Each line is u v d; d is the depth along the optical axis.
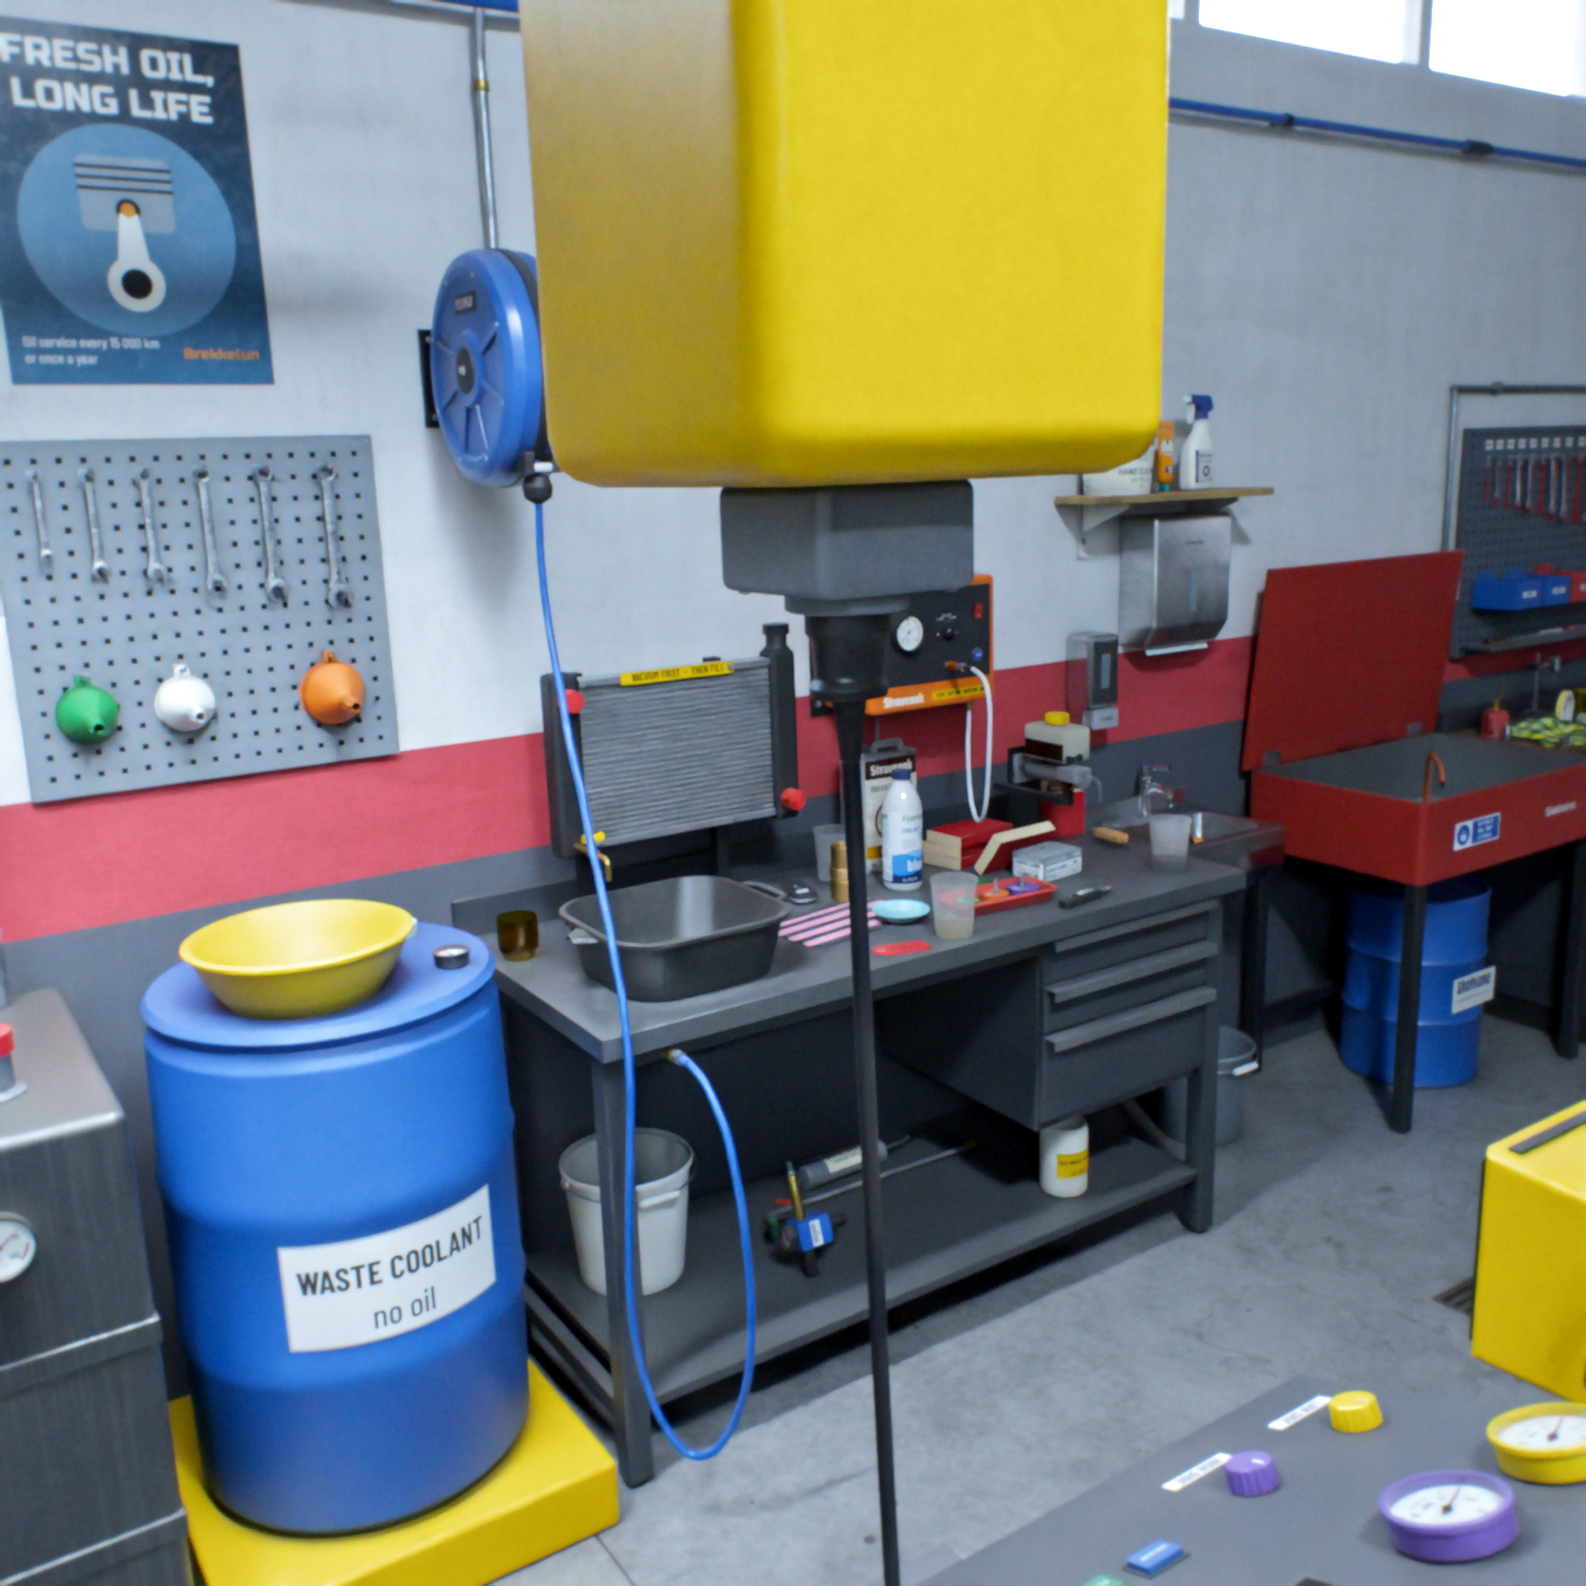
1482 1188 1.512
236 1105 2.217
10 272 2.367
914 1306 3.231
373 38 2.616
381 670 2.794
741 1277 3.055
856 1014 0.615
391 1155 2.280
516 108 2.778
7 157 2.339
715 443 0.476
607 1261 2.603
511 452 2.490
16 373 2.395
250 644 2.654
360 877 2.857
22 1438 2.023
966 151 0.466
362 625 2.760
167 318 2.504
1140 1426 2.810
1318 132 3.997
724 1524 2.587
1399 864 3.828
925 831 3.610
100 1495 2.095
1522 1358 1.491
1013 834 3.279
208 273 2.528
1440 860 3.819
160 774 2.605
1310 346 4.122
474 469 2.593
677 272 0.477
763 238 0.440
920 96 0.453
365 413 2.716
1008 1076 3.189
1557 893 4.494
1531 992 4.613
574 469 0.571
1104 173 0.499
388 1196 2.287
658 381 0.497
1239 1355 3.020
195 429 2.560
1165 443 3.708
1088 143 0.493
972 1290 3.286
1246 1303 3.202
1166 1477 1.210
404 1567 2.366
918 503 0.545
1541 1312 1.466
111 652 2.528
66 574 2.470
